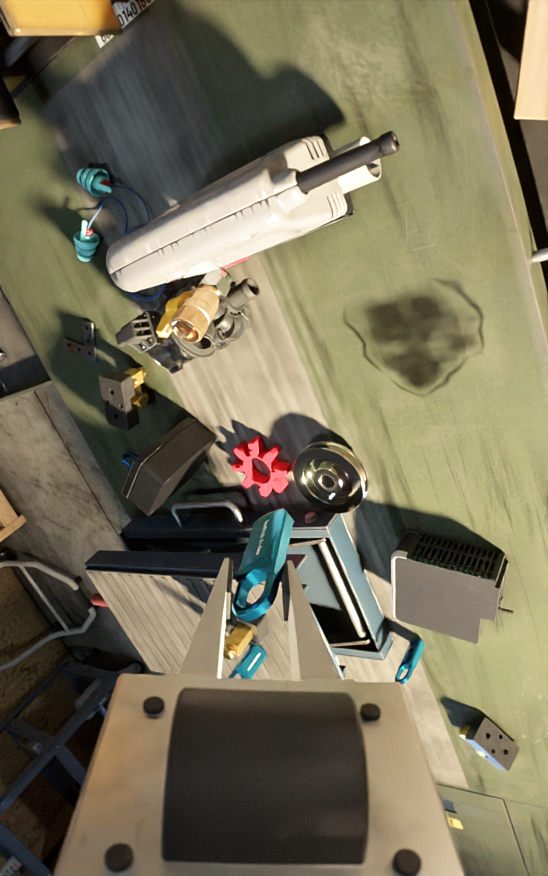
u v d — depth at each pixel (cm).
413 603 67.3
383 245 51.6
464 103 42.2
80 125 60.8
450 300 51.2
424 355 55.3
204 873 11.1
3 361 101.5
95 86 57.3
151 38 51.5
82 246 66.4
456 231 47.7
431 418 58.6
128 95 55.9
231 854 11.3
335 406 64.0
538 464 55.1
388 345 56.8
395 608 69.3
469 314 51.0
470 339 52.1
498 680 73.7
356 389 61.4
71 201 67.4
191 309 51.5
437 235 48.7
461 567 61.6
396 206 49.1
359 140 43.0
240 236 39.4
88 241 66.7
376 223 50.8
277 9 45.0
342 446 64.7
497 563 61.3
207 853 11.3
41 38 56.7
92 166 63.0
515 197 45.7
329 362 61.3
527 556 61.3
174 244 40.8
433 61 41.6
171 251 41.1
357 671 88.2
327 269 55.7
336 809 11.6
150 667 94.0
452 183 45.8
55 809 289.1
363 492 64.7
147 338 59.7
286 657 70.9
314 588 82.0
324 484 67.4
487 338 51.3
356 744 12.4
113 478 94.0
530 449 54.8
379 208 50.0
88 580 247.8
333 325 58.7
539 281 49.1
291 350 62.9
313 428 67.2
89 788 12.9
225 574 27.1
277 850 11.4
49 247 73.4
